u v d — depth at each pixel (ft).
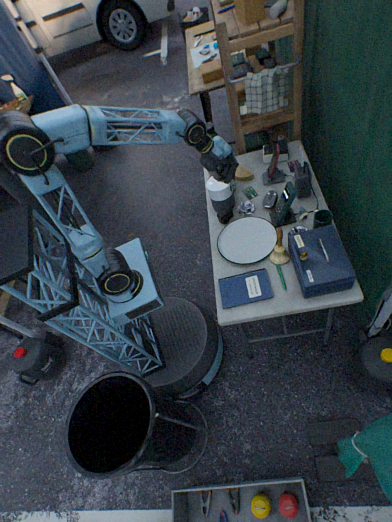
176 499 4.401
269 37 3.941
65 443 3.370
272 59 5.550
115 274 3.384
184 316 5.493
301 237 3.669
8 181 2.927
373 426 2.332
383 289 4.037
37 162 2.235
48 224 3.288
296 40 3.992
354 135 3.922
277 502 4.542
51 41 14.960
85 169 10.615
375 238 3.950
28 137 2.105
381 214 3.625
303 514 4.400
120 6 14.098
